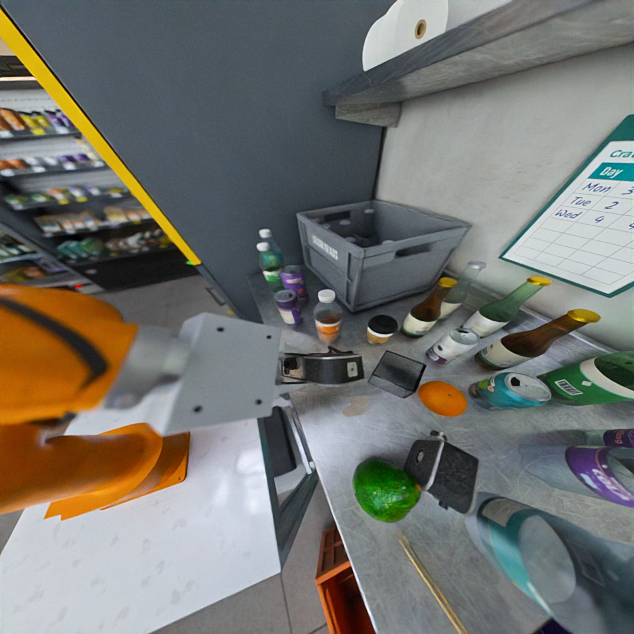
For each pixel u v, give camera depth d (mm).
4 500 174
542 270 388
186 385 146
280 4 361
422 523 264
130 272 2099
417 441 317
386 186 686
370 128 558
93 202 1942
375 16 406
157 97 398
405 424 355
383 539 256
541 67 304
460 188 479
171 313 1867
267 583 677
